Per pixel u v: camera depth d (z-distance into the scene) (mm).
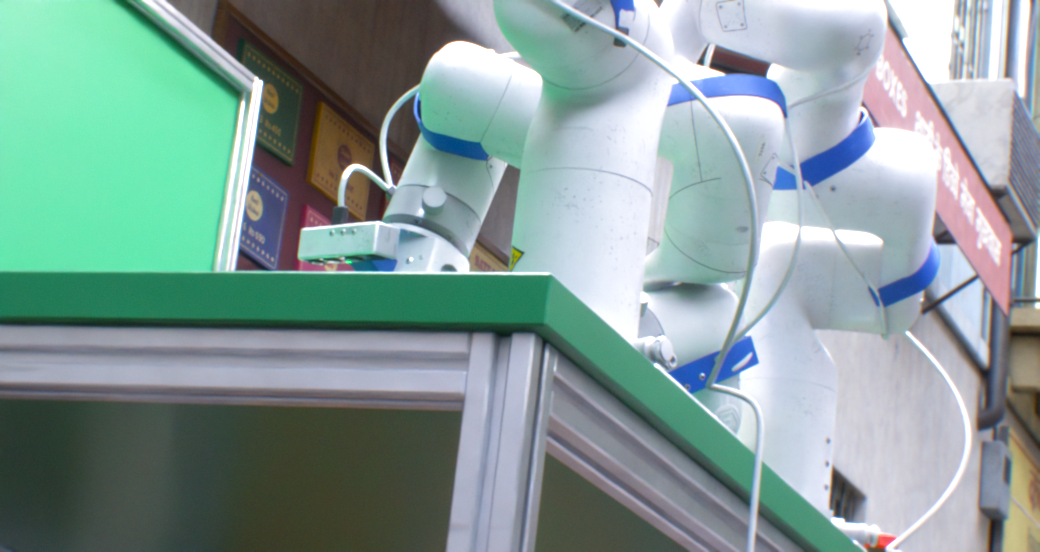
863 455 8839
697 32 2139
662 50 1797
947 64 10596
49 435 1855
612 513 1895
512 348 1402
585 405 1498
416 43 5317
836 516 8850
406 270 1966
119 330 1498
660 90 1798
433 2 5401
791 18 2079
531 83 1966
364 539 2137
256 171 4591
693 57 2151
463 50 1963
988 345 10724
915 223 2217
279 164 4702
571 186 1738
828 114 2176
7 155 2504
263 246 4614
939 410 9973
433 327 1420
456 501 1384
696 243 2096
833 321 2289
